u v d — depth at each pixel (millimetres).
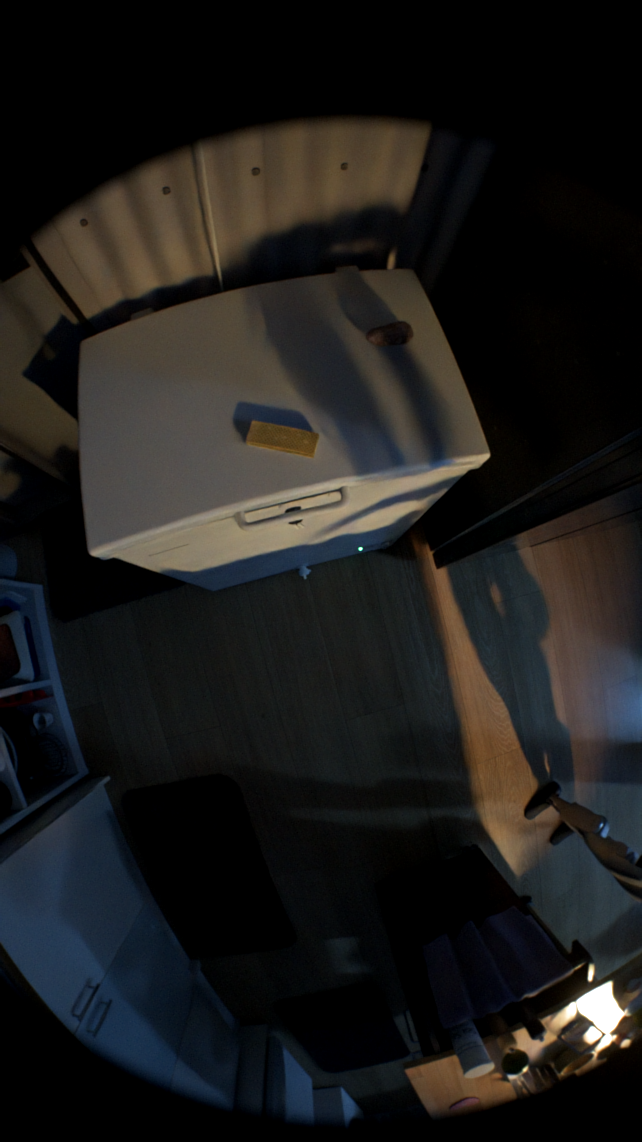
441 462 596
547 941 686
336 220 519
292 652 1396
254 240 524
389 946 1424
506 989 581
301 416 570
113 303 547
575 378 484
